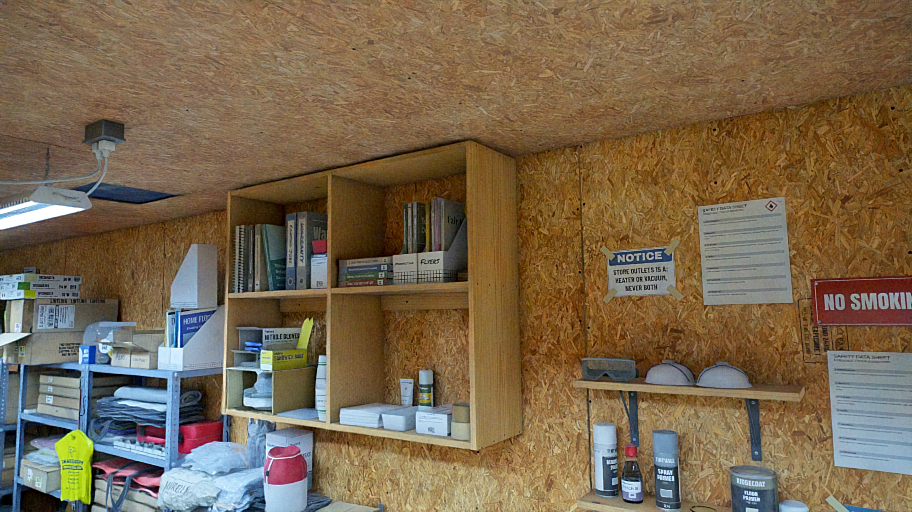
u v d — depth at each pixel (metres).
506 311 1.884
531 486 1.887
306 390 2.342
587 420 1.798
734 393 1.428
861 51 1.223
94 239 3.716
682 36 1.144
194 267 2.702
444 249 1.851
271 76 1.309
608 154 1.824
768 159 1.568
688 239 1.669
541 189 1.946
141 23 1.065
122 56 1.198
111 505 2.835
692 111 1.579
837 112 1.487
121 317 3.450
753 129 1.595
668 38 1.152
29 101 1.439
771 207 1.554
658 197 1.726
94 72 1.274
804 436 1.475
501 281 1.871
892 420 1.376
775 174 1.556
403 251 1.944
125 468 2.870
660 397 1.681
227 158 1.986
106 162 1.604
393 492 2.204
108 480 2.810
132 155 1.933
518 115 1.591
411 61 1.240
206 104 1.477
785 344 1.514
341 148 1.886
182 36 1.116
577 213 1.867
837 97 1.489
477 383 1.713
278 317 2.611
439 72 1.299
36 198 1.689
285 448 2.271
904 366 1.372
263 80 1.331
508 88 1.398
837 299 1.455
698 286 1.645
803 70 1.316
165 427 2.652
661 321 1.695
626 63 1.266
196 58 1.212
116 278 3.519
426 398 2.075
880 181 1.426
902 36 1.157
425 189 2.225
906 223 1.391
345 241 2.147
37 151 1.870
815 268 1.489
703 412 1.613
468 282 1.742
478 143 1.812
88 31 1.091
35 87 1.353
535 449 1.888
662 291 1.697
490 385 1.772
